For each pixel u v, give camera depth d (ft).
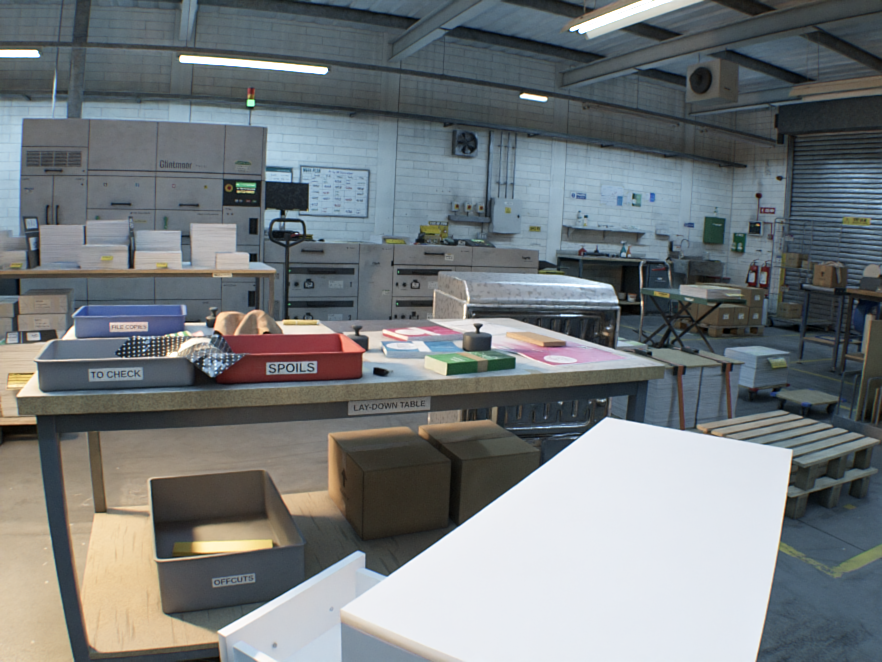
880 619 6.046
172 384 4.217
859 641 5.693
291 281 20.747
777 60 26.192
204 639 4.620
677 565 2.663
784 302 33.532
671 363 11.623
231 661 2.824
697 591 2.443
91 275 12.179
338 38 26.432
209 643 4.593
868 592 6.635
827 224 30.731
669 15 22.552
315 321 7.147
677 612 2.294
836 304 30.421
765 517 3.142
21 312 12.185
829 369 20.499
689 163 35.190
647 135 33.709
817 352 23.923
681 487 3.562
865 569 7.189
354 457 6.725
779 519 3.112
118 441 10.784
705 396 11.908
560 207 32.150
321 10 23.584
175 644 4.504
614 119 32.698
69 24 21.950
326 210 27.472
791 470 9.594
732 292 17.587
